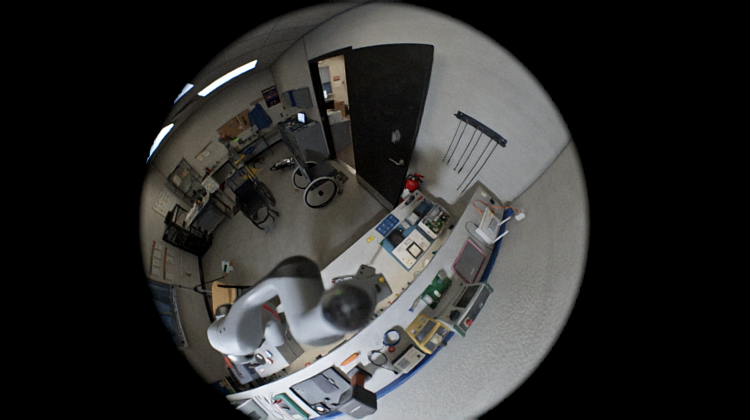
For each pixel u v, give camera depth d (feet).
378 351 1.159
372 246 3.342
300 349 2.054
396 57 1.478
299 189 7.304
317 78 4.037
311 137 7.126
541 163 0.982
